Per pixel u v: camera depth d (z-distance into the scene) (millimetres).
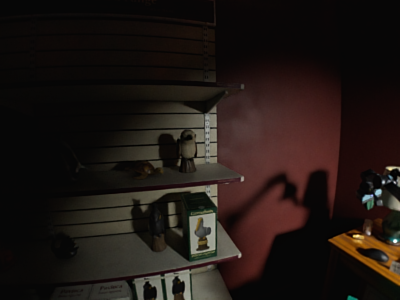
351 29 1025
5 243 673
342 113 1181
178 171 763
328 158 1202
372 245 705
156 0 748
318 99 1115
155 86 552
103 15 697
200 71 869
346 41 1077
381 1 801
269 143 1040
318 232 1271
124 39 752
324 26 1072
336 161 1232
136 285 680
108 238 804
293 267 1244
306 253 1264
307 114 1100
